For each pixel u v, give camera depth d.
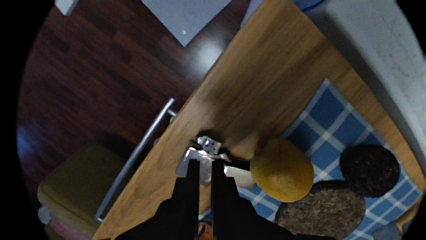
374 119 0.160
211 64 0.971
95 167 0.881
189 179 0.095
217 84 0.153
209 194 0.206
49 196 0.648
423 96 0.166
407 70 0.157
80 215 0.688
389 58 0.154
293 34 0.135
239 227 0.069
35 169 1.382
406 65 0.155
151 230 0.064
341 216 0.196
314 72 0.146
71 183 0.743
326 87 0.148
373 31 0.146
